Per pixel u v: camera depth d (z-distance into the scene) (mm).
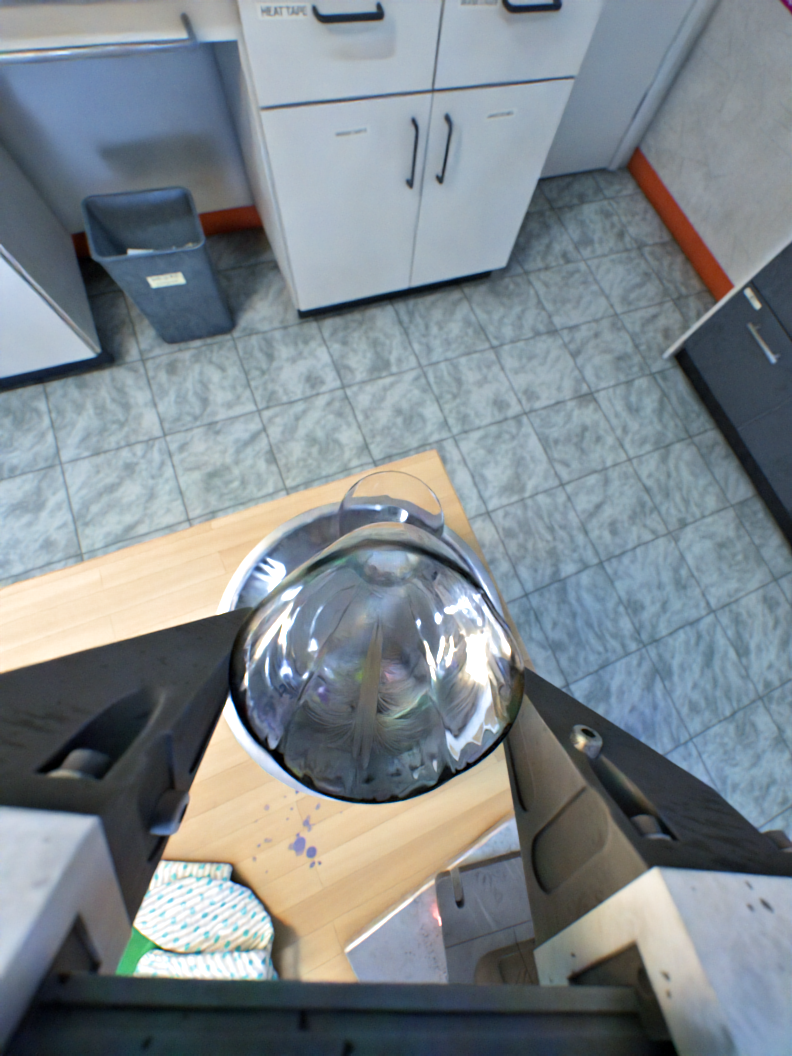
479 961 320
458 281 1649
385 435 1433
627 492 1503
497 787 376
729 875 54
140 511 1251
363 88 891
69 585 374
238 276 1530
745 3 1412
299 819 349
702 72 1595
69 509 1224
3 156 1086
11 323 1065
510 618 421
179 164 1308
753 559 1498
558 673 1288
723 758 1286
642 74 1625
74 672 62
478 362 1571
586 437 1544
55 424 1288
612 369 1651
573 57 992
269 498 1316
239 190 1444
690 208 1807
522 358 1604
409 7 799
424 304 1612
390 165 1065
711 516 1524
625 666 1324
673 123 1752
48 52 645
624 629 1357
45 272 1086
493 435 1492
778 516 1542
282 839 343
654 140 1848
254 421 1381
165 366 1392
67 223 1338
